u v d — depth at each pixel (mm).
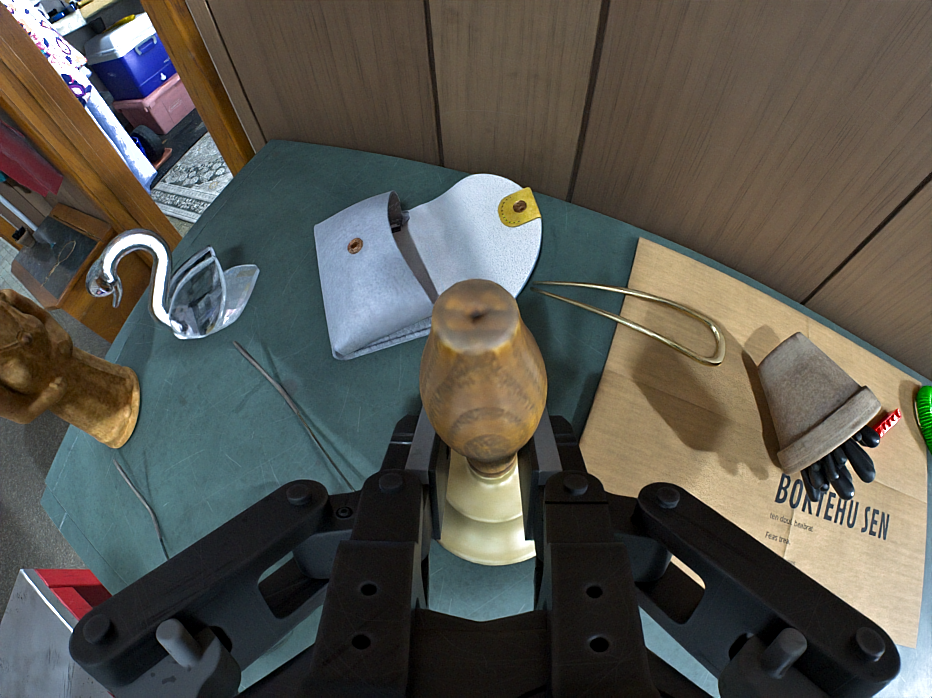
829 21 97
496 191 253
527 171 276
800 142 153
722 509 187
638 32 152
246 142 357
